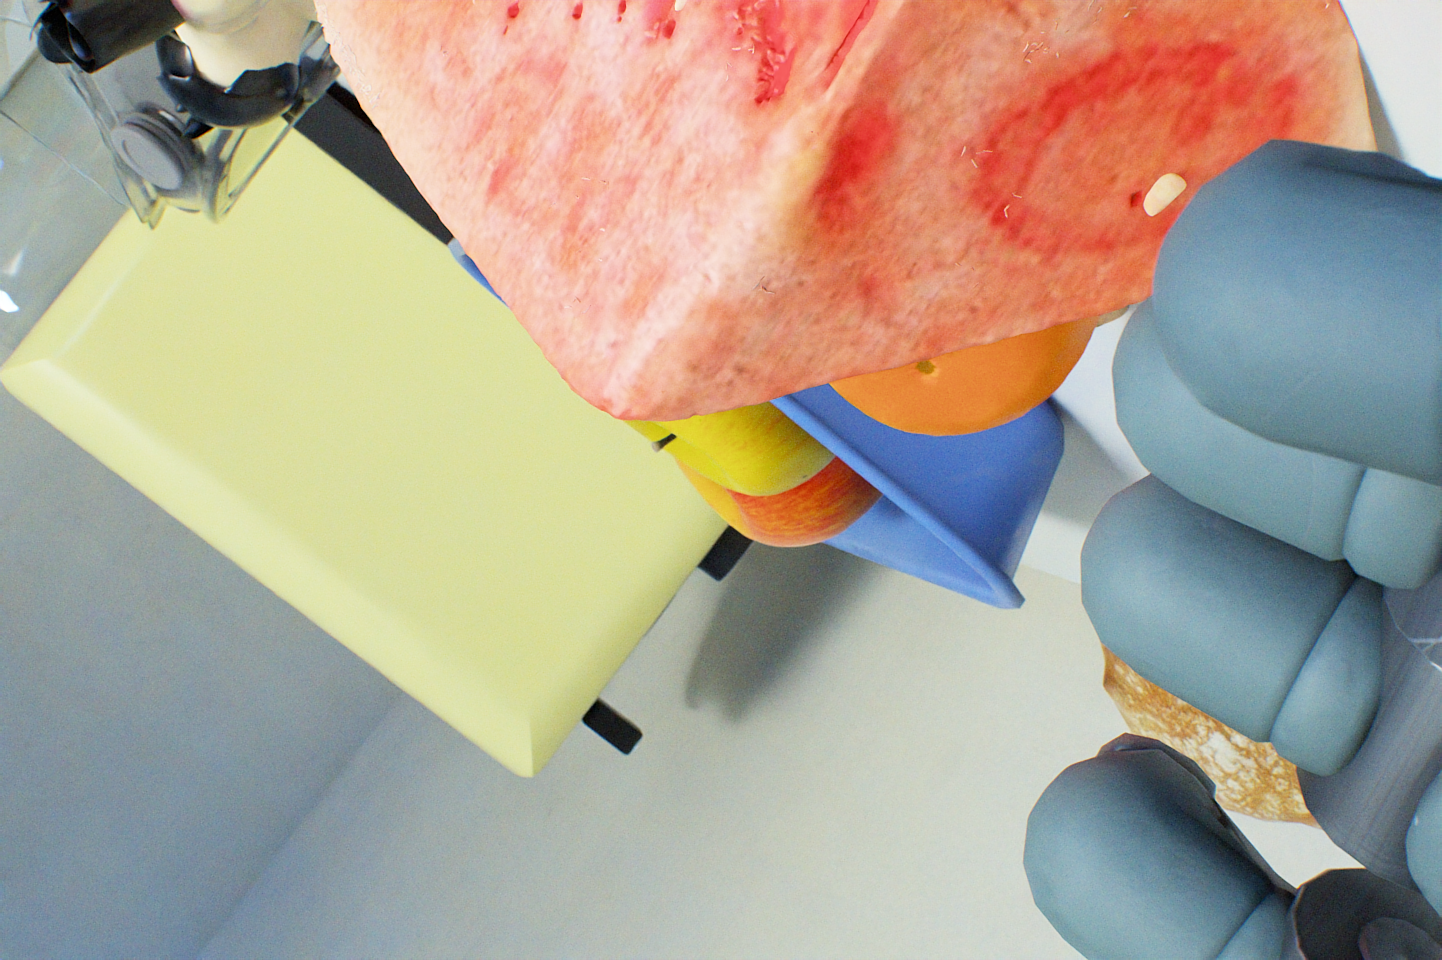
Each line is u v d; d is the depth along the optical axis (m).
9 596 1.508
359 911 1.277
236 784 1.575
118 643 1.536
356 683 1.593
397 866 1.272
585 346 0.222
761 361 0.218
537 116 0.231
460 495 0.816
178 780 1.562
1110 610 0.128
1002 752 0.709
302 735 1.586
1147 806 0.132
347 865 1.380
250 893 1.578
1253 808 0.405
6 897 1.534
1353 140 0.228
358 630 0.818
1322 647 0.120
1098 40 0.205
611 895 0.932
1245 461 0.106
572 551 0.820
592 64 0.225
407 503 0.814
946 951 0.652
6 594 1.507
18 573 1.508
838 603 0.937
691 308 0.212
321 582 0.812
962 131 0.206
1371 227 0.078
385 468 0.814
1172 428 0.108
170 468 0.809
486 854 1.133
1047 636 0.739
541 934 0.974
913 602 0.864
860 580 0.933
